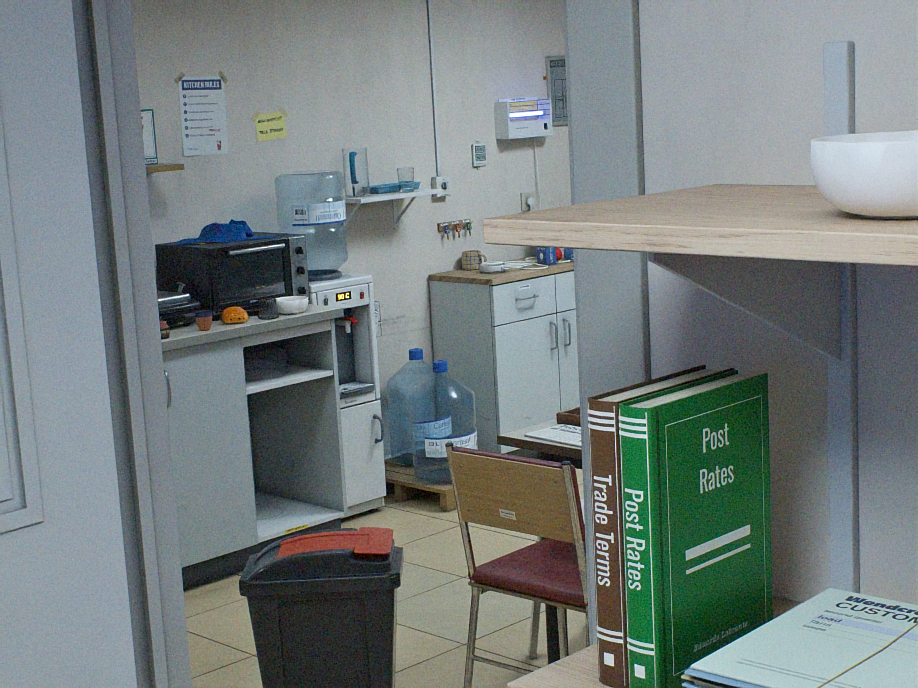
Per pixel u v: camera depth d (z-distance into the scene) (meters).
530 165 7.341
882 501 1.353
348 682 4.202
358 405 6.178
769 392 1.417
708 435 1.236
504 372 6.750
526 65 7.263
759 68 1.369
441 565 5.601
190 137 5.976
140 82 5.800
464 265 6.989
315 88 6.389
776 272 1.263
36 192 2.088
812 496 1.403
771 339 1.406
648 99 1.460
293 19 6.278
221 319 5.653
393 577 4.114
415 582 5.429
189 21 5.929
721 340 1.446
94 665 2.217
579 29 1.488
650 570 1.205
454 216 7.016
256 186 6.220
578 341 1.571
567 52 1.520
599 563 1.245
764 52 1.363
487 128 7.116
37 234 2.094
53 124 2.099
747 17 1.369
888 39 1.278
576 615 5.016
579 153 1.513
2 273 2.054
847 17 1.301
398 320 6.828
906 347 1.312
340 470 5.903
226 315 5.510
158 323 2.300
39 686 2.154
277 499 6.156
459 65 6.956
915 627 1.222
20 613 2.122
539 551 4.122
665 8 1.430
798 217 1.090
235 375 5.485
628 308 1.501
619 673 1.250
